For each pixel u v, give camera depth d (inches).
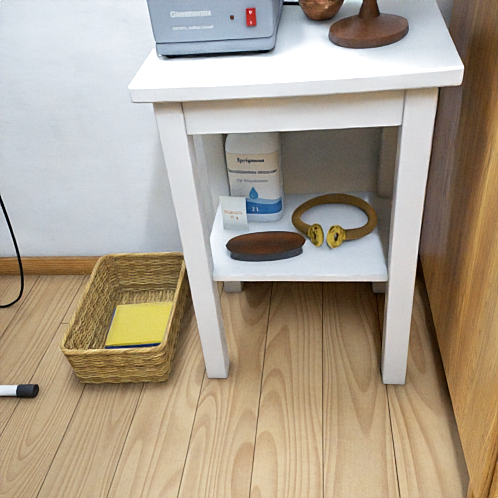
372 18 37.58
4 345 60.00
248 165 48.73
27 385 54.04
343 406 49.96
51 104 55.56
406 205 39.98
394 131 49.48
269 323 58.59
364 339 55.73
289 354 55.08
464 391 41.33
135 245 64.98
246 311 60.31
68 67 53.13
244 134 47.57
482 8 37.16
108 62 52.36
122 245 65.19
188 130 38.59
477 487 38.93
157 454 48.09
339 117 36.85
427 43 36.41
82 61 52.62
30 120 56.87
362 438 47.43
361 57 35.93
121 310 61.10
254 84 34.89
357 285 61.88
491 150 34.13
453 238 43.92
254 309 60.43
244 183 49.91
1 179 61.54
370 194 54.07
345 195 52.77
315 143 54.77
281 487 44.82
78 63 52.78
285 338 56.76
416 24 39.26
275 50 38.51
